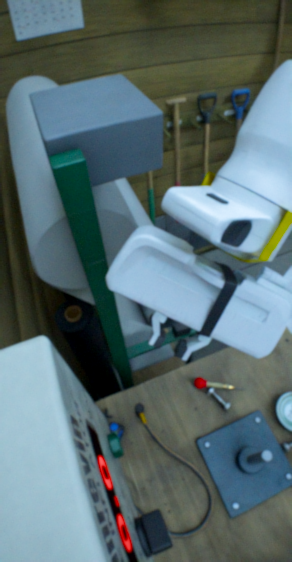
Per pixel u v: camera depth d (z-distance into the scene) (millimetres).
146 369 1274
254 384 749
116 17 1174
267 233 241
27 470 147
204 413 713
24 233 984
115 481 268
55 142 323
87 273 468
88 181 344
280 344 811
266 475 614
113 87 397
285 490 600
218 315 294
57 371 189
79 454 164
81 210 371
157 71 1429
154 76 1444
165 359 1297
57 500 138
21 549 124
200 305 300
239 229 225
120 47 1280
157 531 276
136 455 663
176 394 744
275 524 560
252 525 564
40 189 498
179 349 331
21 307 616
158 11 1207
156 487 621
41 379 177
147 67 1397
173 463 650
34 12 1043
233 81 1612
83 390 282
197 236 2298
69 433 162
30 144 597
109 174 381
